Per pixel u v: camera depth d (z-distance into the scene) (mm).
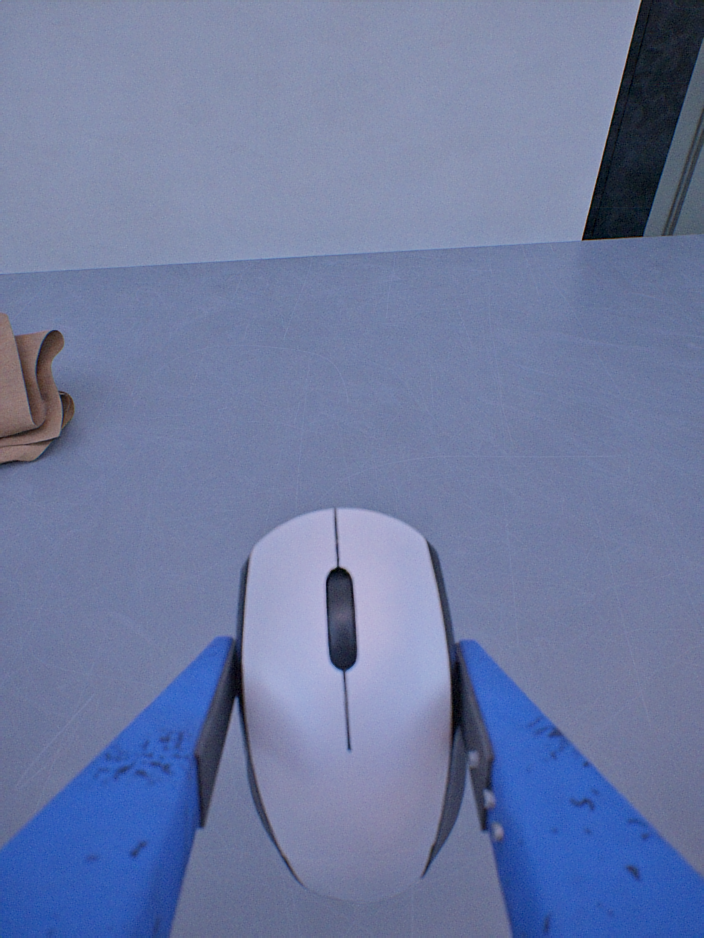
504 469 461
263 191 845
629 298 695
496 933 245
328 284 695
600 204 996
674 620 363
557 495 442
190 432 482
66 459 452
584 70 848
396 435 488
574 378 562
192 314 629
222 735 129
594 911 82
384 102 815
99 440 470
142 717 118
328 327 619
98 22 701
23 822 269
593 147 913
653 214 1156
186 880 255
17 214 793
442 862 263
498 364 576
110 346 576
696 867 265
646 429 506
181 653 335
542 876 87
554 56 830
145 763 106
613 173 970
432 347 596
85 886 84
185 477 442
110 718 306
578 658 341
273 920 246
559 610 365
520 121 868
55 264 838
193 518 412
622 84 895
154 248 855
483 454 474
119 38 713
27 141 751
